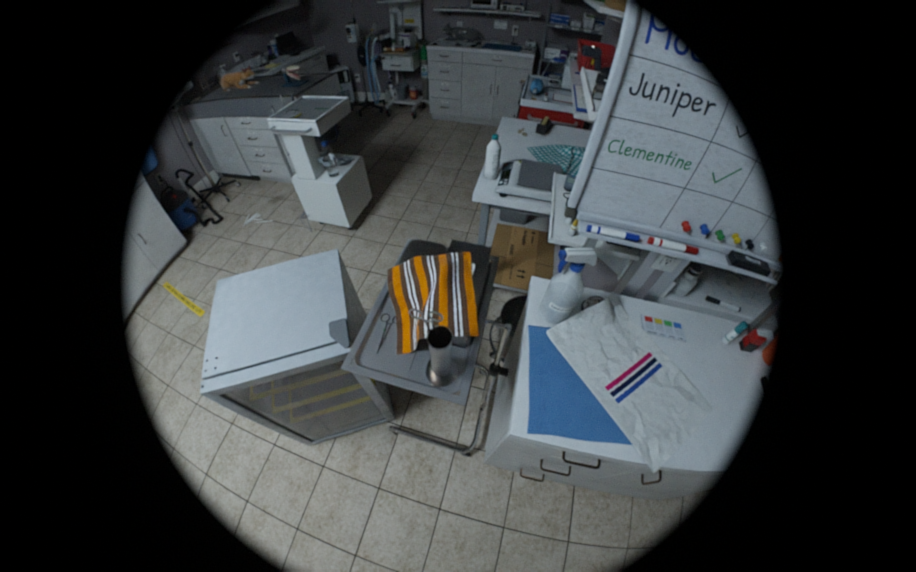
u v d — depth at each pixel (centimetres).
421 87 397.9
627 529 117.0
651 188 58.3
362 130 365.7
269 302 95.4
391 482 133.3
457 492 131.0
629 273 88.0
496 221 221.3
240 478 129.7
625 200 62.3
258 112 222.3
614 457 61.2
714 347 77.5
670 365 74.5
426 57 343.6
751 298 88.3
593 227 65.2
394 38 335.3
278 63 288.4
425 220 252.6
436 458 140.5
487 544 117.1
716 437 61.7
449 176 295.6
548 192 121.0
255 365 82.4
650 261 79.2
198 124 245.5
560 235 87.5
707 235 61.7
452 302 75.9
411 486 132.4
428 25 333.2
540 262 194.1
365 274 214.4
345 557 112.1
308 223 235.2
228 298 96.2
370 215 256.7
